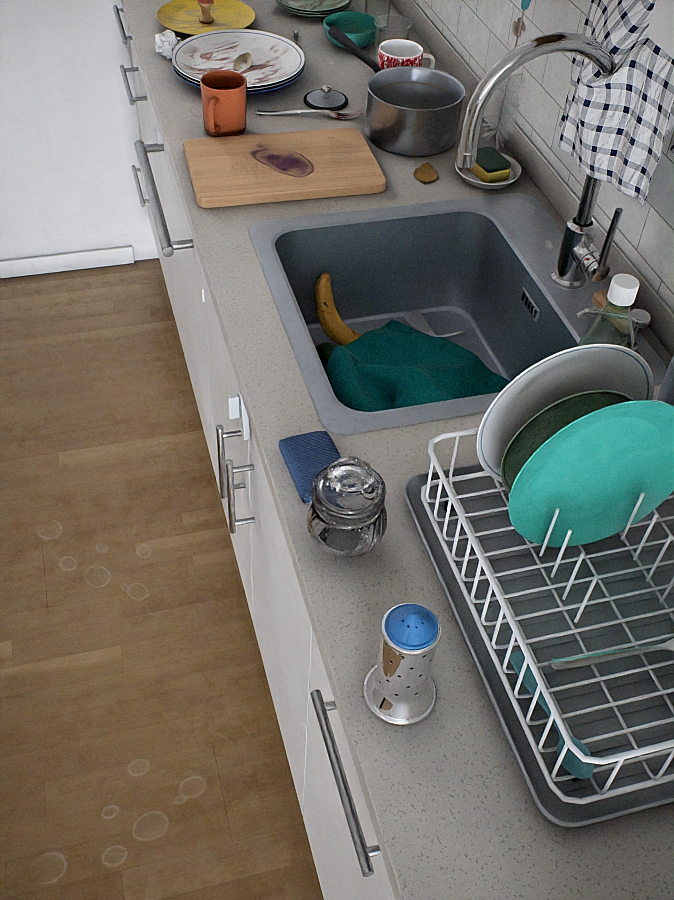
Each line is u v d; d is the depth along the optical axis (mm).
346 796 961
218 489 2348
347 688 966
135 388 2589
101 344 2710
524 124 1685
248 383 1278
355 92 1887
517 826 875
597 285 1466
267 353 1323
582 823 859
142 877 1700
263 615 1713
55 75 2539
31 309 2805
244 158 1654
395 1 2192
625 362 1038
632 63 1206
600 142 1295
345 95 1876
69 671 1980
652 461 1035
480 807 886
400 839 862
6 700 1928
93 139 2689
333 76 1932
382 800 886
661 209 1331
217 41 1965
